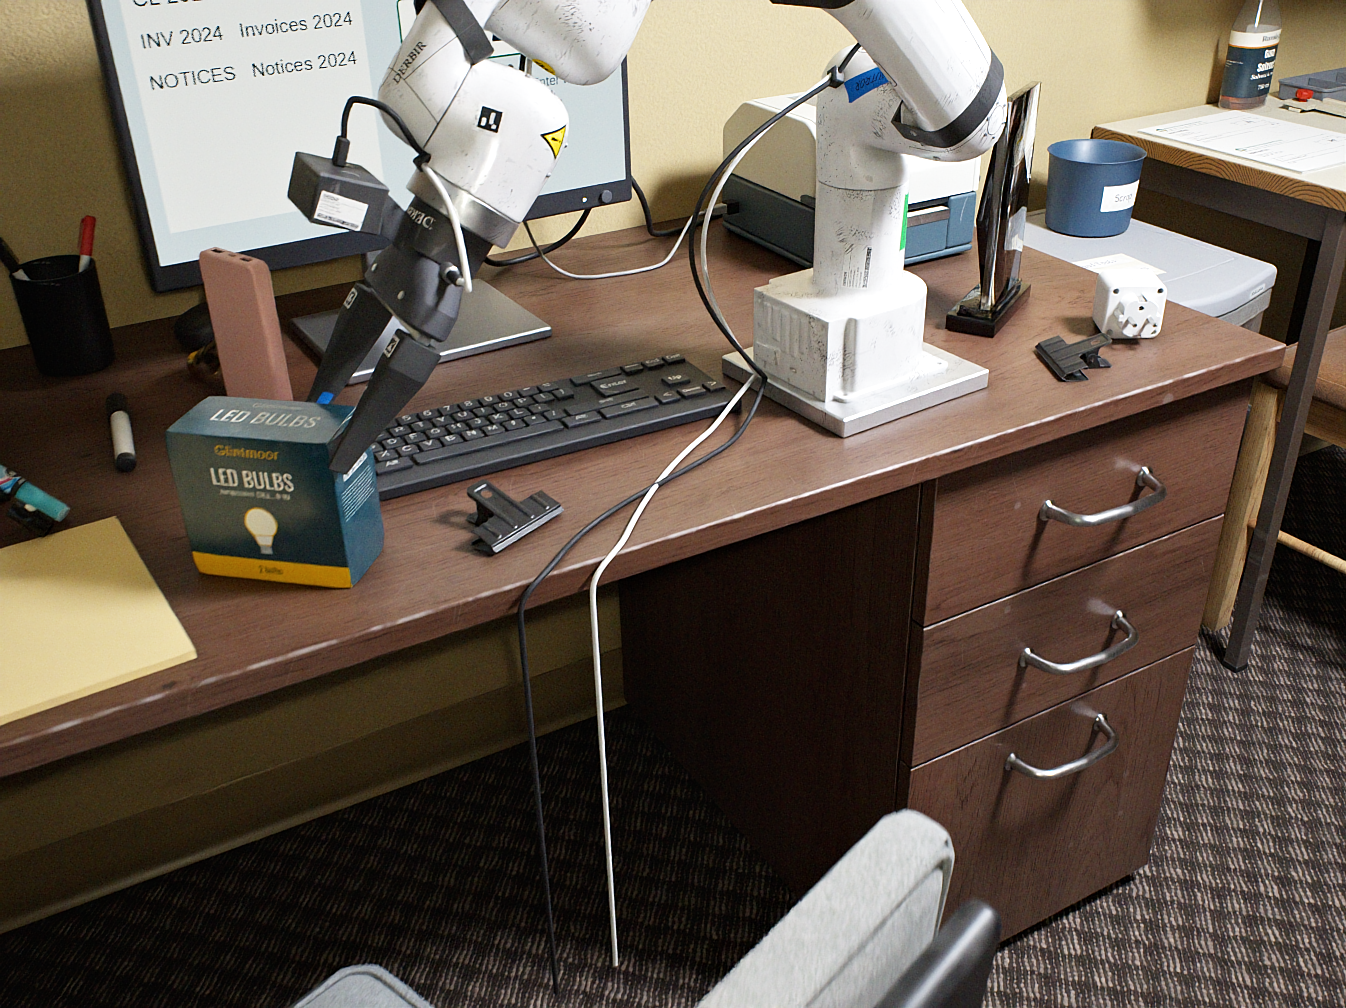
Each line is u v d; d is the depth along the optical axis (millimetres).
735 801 1676
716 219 1653
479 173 832
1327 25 2132
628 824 1748
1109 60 1924
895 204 1094
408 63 813
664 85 1579
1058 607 1289
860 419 1106
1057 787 1434
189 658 845
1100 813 1506
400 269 863
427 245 848
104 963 1561
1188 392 1212
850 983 440
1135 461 1250
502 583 918
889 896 454
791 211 1465
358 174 823
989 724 1316
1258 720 1906
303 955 1565
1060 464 1195
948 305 1371
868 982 447
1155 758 1515
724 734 1651
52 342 1237
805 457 1075
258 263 1058
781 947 431
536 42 842
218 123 1129
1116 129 1931
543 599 934
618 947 1565
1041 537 1227
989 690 1291
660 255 1535
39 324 1229
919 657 1217
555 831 1740
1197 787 1785
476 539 963
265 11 1111
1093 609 1321
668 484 1040
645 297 1413
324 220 802
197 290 1405
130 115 1089
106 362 1275
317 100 1165
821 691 1397
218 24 1096
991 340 1285
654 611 1747
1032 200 1967
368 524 929
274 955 1566
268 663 844
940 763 1302
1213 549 1386
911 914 468
